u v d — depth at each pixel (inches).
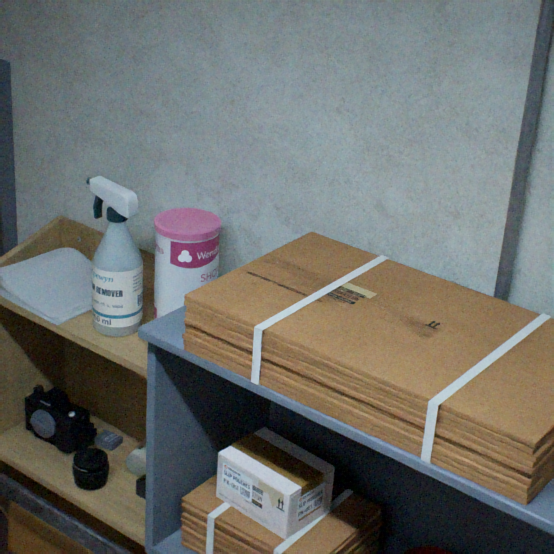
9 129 85.19
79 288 79.47
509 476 51.30
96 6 76.09
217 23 70.22
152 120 76.27
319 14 65.43
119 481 82.46
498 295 62.99
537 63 57.27
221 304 59.35
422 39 61.86
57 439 84.27
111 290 72.89
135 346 73.67
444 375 54.49
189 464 70.26
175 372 66.09
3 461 87.92
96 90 78.64
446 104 62.23
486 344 57.38
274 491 65.64
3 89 83.91
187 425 68.75
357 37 64.35
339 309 59.67
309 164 69.33
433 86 62.37
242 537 66.81
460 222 64.07
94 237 82.87
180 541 70.72
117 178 80.16
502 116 60.40
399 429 54.19
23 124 84.54
